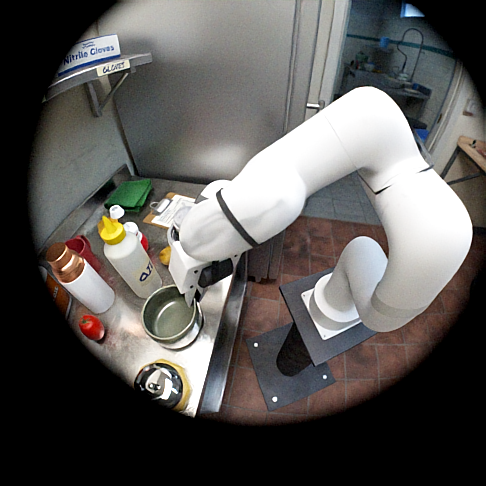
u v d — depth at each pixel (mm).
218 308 482
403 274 188
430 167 196
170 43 566
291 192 200
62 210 582
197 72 612
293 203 202
